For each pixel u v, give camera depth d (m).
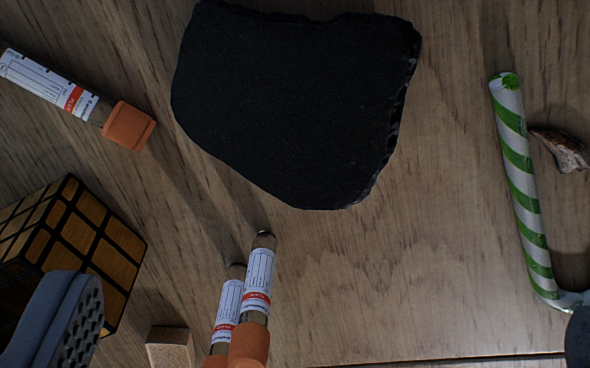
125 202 0.301
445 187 0.281
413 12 0.229
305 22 0.209
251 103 0.227
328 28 0.205
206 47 0.222
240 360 0.243
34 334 0.118
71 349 0.123
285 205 0.295
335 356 0.369
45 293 0.127
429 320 0.341
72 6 0.238
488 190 0.280
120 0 0.234
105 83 0.258
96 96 0.252
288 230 0.305
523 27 0.230
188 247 0.318
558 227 0.291
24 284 0.256
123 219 0.308
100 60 0.251
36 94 0.250
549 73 0.241
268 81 0.221
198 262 0.325
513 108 0.240
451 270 0.315
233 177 0.286
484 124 0.258
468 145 0.265
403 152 0.270
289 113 0.224
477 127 0.259
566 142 0.254
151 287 0.340
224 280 0.333
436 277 0.319
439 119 0.258
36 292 0.128
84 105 0.249
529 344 0.348
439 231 0.298
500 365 0.362
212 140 0.241
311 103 0.220
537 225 0.278
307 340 0.361
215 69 0.225
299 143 0.229
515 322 0.337
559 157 0.259
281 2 0.230
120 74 0.255
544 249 0.287
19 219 0.280
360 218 0.297
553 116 0.253
